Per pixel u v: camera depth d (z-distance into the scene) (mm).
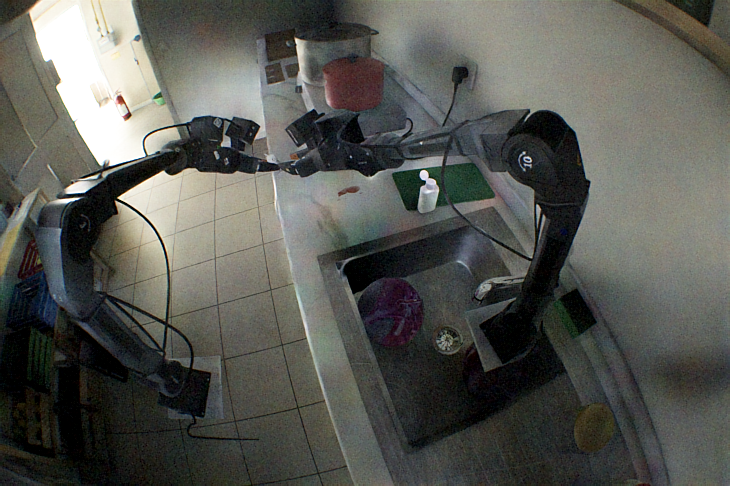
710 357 231
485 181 806
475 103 767
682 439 253
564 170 238
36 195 924
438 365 678
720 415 175
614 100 358
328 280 633
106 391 1181
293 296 1596
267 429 1180
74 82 2761
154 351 352
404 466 415
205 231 1874
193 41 1594
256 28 1717
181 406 402
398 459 423
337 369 525
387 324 610
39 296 864
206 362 515
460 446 431
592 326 529
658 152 307
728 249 202
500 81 633
